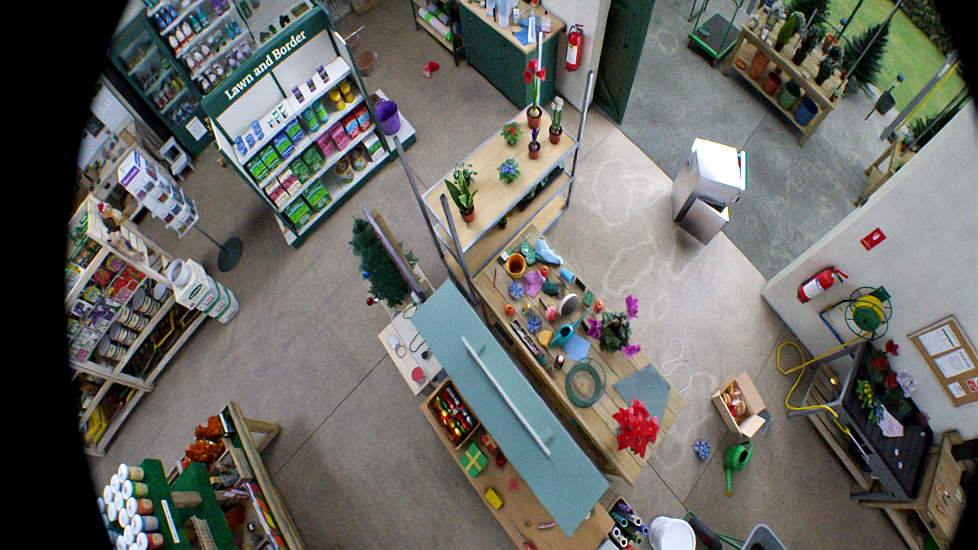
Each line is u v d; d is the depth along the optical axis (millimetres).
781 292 3270
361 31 4839
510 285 2593
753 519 2803
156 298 2644
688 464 2976
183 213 2739
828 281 2579
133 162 2214
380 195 3829
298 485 2821
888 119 4707
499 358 1371
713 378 3234
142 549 1235
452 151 4039
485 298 2497
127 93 2911
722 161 3154
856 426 2377
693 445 3031
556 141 2771
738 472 2945
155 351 2909
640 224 3768
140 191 2256
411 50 4655
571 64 3679
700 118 4336
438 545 2729
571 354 2477
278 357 3199
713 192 3204
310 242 3625
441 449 2990
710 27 4750
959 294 1710
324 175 3740
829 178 4129
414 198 3819
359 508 2794
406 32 4801
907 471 2215
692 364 3278
